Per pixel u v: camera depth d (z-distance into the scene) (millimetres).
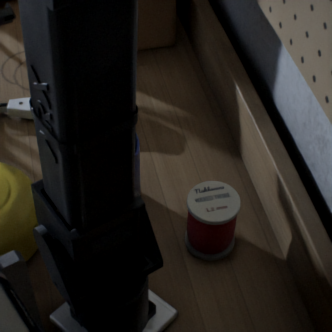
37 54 345
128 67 358
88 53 332
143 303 514
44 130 386
